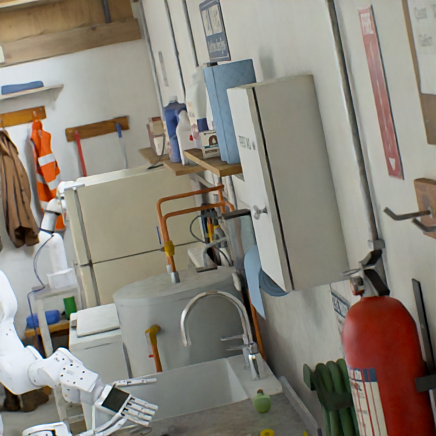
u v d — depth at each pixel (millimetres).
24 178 8139
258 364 3966
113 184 5832
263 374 3976
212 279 4494
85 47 8194
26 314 8313
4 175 8073
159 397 4329
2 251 8264
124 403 3591
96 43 8201
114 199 5838
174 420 3697
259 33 3323
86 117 8266
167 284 4551
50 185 8079
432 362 2138
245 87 2837
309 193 2718
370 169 2324
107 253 5853
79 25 8208
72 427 7153
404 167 2065
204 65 3811
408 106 1959
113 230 5848
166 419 3725
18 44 8141
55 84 8226
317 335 3393
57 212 6748
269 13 3094
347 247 2714
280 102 2696
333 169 2687
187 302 4422
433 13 1675
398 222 2190
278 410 3585
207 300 4448
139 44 8272
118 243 5855
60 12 8187
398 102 2015
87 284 5852
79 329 5064
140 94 8297
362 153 2334
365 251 2529
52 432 3462
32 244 8245
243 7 3517
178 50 5944
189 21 5045
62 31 8197
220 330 4474
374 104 2184
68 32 8174
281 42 3008
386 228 2294
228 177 4697
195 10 4806
